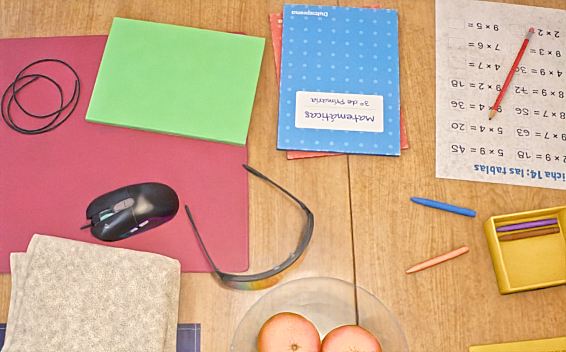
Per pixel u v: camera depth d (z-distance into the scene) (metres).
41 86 0.889
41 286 0.782
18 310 0.788
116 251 0.798
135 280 0.777
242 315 0.799
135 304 0.772
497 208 0.828
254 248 0.822
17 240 0.829
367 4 0.916
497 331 0.785
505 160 0.844
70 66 0.892
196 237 0.824
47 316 0.772
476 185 0.837
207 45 0.887
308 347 0.700
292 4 0.905
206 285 0.811
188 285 0.811
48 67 0.897
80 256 0.794
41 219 0.836
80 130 0.869
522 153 0.846
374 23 0.893
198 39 0.890
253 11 0.917
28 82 0.887
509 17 0.904
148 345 0.752
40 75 0.890
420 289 0.802
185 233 0.826
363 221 0.828
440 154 0.849
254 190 0.843
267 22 0.911
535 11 0.906
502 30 0.898
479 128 0.858
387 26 0.891
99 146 0.862
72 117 0.874
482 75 0.879
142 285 0.775
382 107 0.858
